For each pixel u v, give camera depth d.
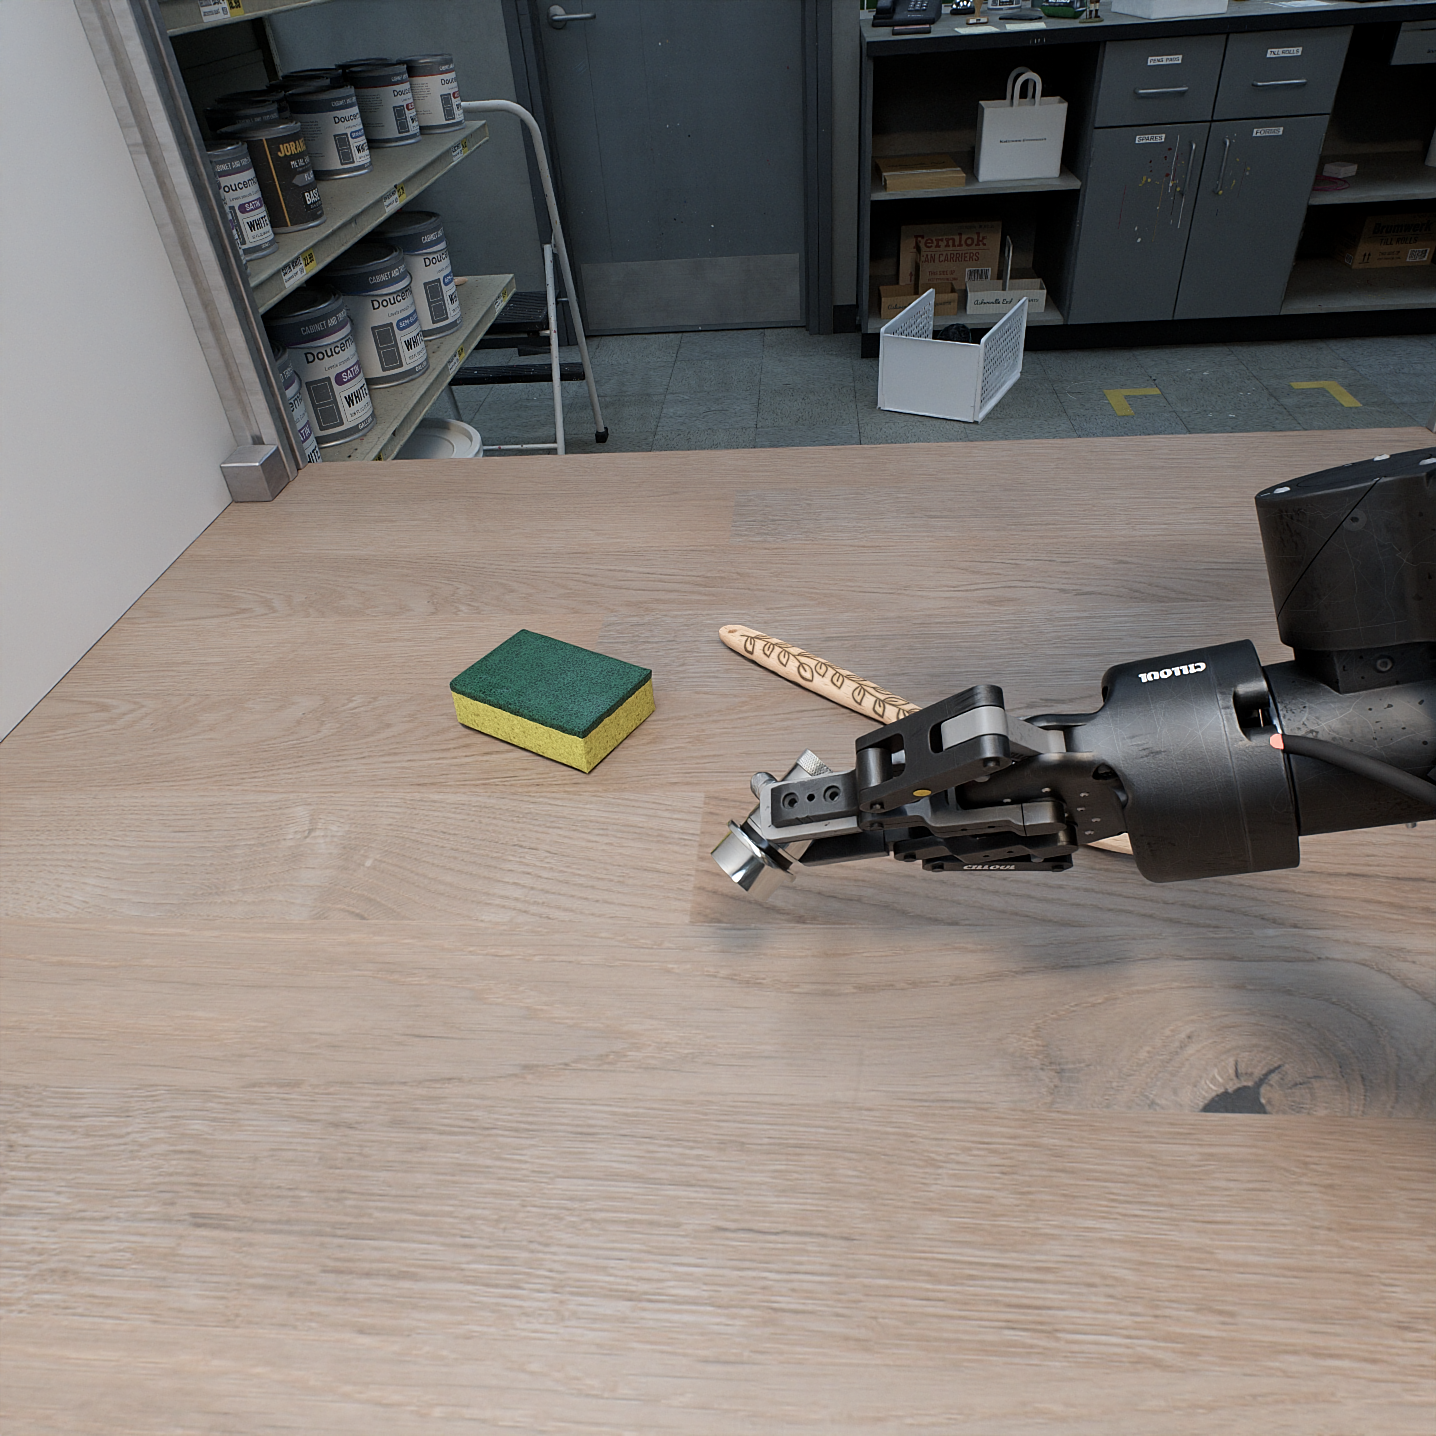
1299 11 2.822
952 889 0.508
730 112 3.421
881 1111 0.418
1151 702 0.325
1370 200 3.126
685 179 3.552
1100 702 0.615
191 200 0.797
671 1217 0.389
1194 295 3.293
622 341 3.844
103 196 0.752
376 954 0.499
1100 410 3.073
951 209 3.715
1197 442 0.885
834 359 3.554
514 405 3.405
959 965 0.472
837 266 3.623
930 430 3.037
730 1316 0.361
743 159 3.504
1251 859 0.322
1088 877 0.509
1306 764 0.311
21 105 0.675
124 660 0.720
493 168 3.496
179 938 0.515
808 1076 0.432
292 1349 0.361
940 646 0.671
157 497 0.810
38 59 0.690
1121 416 3.030
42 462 0.690
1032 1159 0.398
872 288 3.768
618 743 0.609
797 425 3.128
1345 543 0.292
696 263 3.716
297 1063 0.453
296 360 1.508
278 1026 0.469
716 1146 0.411
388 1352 0.359
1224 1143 0.398
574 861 0.539
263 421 0.905
